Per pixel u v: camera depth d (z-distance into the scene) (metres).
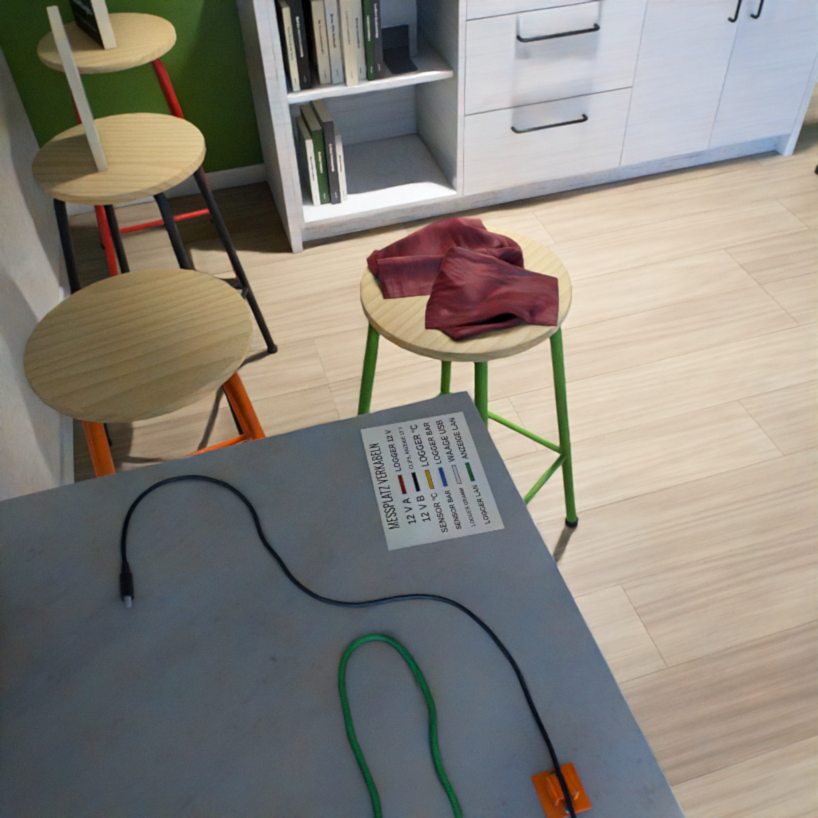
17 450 1.498
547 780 0.560
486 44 2.151
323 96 2.159
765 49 2.417
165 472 0.784
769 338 2.091
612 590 1.590
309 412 1.953
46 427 1.743
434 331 1.149
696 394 1.958
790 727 1.393
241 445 0.805
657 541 1.666
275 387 2.017
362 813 0.562
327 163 2.316
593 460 1.822
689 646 1.503
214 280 1.248
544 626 0.658
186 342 1.148
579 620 0.660
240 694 0.625
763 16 2.339
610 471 1.799
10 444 1.465
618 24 2.223
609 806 0.561
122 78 2.369
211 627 0.666
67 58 1.344
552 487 1.772
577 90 2.324
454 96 2.258
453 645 0.648
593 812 0.558
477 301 1.166
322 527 0.733
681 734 1.390
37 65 2.279
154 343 1.148
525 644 0.647
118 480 0.778
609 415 1.918
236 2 2.314
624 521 1.704
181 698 0.624
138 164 1.505
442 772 0.575
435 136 2.519
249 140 2.610
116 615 0.676
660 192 2.592
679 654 1.492
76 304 1.216
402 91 2.596
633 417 1.911
